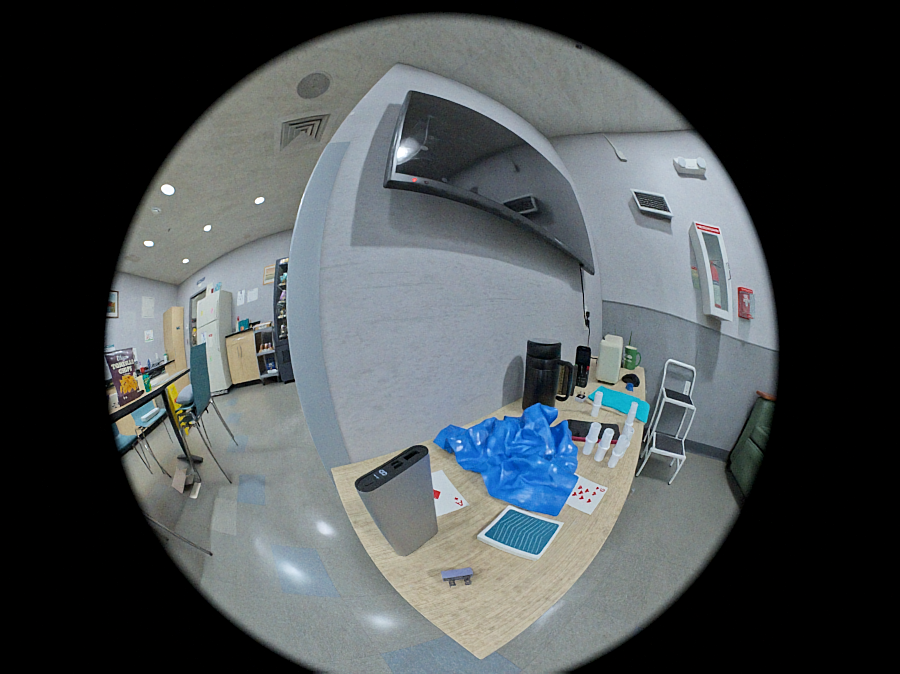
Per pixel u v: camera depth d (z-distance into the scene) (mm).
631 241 665
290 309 221
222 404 1293
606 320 1071
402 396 347
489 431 352
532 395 437
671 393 487
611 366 507
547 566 82
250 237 1710
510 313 468
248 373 2078
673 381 522
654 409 692
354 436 306
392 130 200
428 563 124
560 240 458
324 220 217
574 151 574
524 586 61
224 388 1576
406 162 193
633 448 212
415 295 331
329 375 273
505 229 425
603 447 229
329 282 251
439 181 231
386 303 307
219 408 1161
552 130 495
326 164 170
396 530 121
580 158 588
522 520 168
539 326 552
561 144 620
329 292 254
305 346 244
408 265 314
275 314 2134
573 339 738
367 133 175
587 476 213
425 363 362
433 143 201
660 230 320
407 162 194
